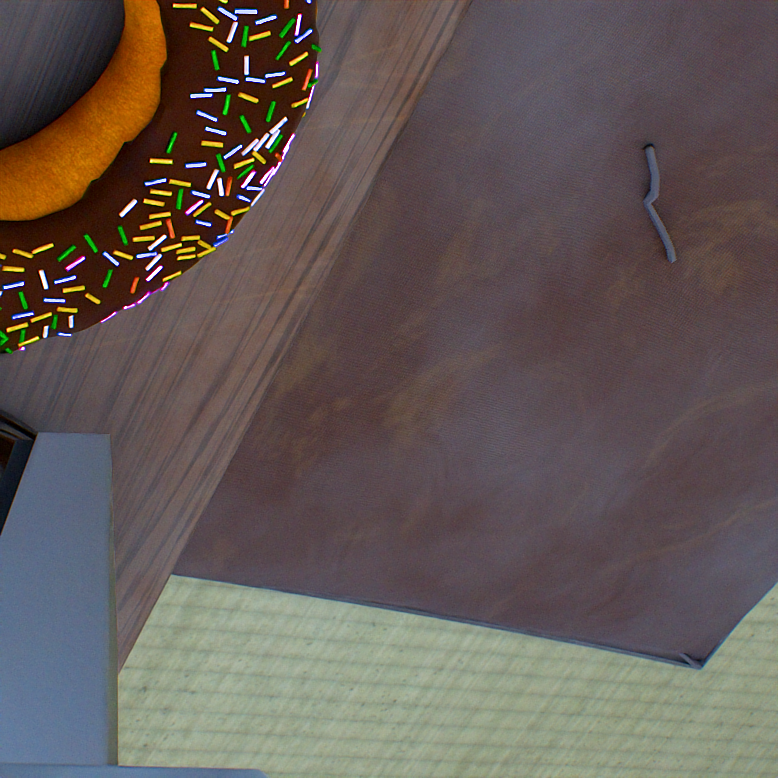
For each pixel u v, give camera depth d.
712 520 0.968
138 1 0.298
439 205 0.763
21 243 0.305
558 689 1.118
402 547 0.882
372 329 0.786
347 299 0.770
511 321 0.819
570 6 0.720
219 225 0.321
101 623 0.138
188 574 0.843
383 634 1.017
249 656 0.984
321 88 0.348
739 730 1.232
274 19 0.297
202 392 0.385
